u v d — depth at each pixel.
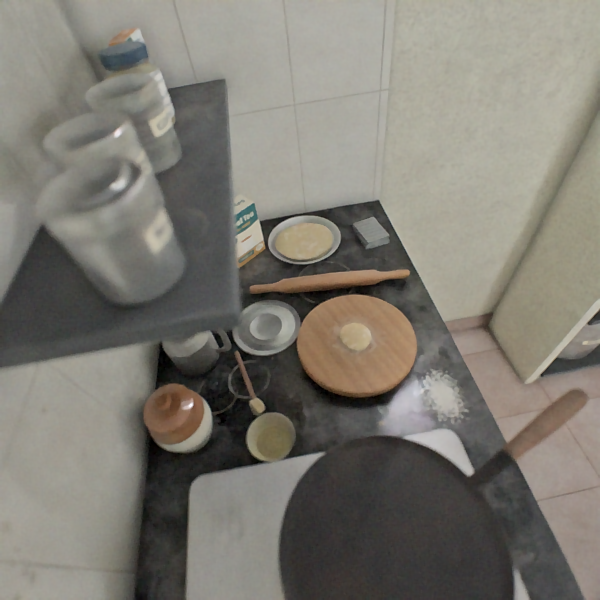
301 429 0.625
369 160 0.930
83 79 0.637
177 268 0.346
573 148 1.004
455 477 0.431
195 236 0.397
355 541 0.400
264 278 0.874
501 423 1.390
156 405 0.532
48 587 0.348
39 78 0.501
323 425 0.625
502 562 0.372
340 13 0.678
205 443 0.620
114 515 0.487
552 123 0.934
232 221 0.413
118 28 0.643
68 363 0.454
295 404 0.656
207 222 0.412
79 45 0.643
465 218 1.148
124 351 0.610
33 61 0.492
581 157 1.003
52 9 0.566
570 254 1.110
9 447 0.339
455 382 0.650
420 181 1.013
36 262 0.398
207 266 0.363
